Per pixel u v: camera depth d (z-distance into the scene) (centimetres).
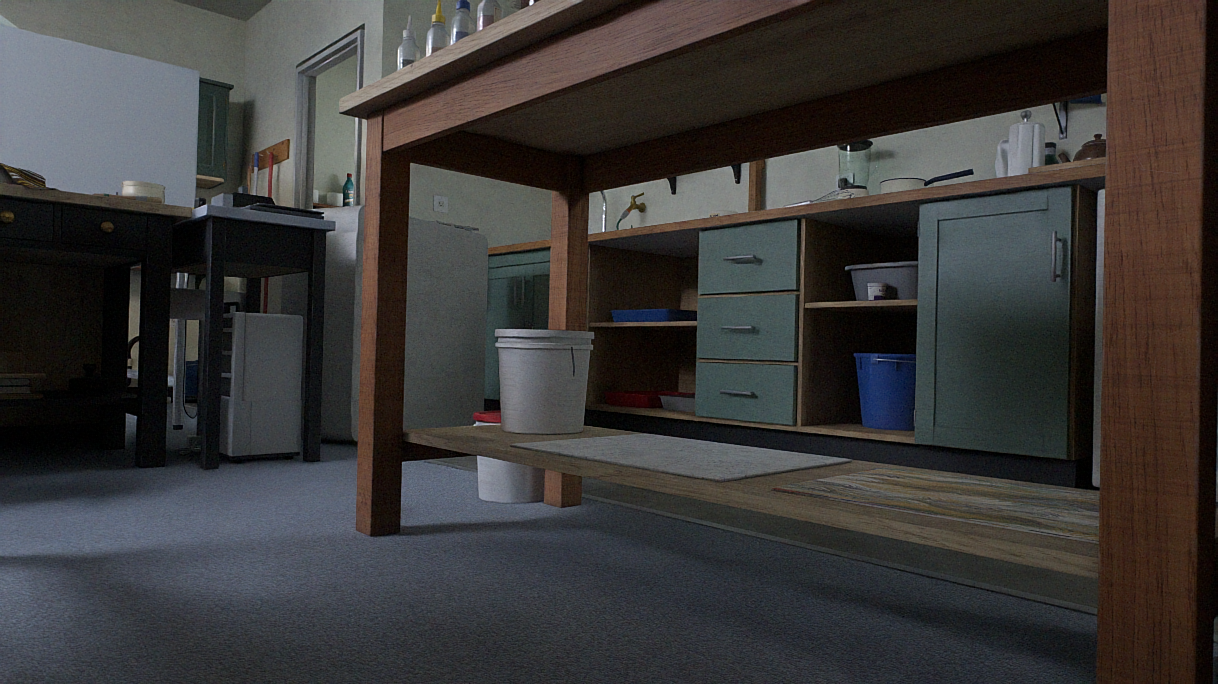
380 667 91.7
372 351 155.4
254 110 527.7
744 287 302.3
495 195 444.0
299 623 105.5
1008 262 233.3
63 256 232.1
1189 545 59.3
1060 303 222.2
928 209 250.5
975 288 240.1
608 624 108.1
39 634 99.3
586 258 191.3
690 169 165.0
